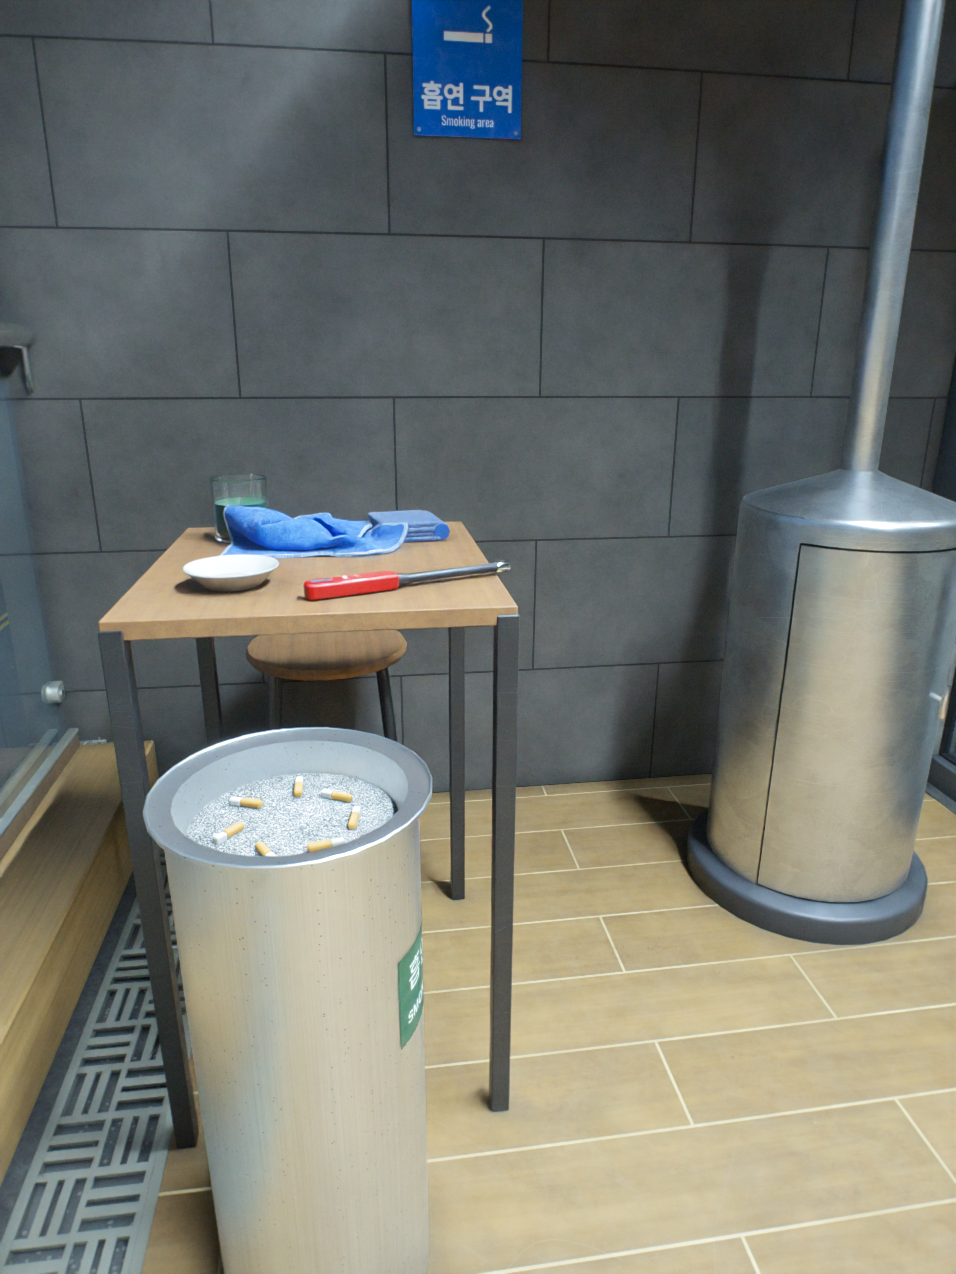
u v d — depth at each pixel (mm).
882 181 1272
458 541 1222
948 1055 1222
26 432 1591
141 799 911
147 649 1757
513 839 997
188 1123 1060
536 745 1965
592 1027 1276
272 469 1680
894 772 1397
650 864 1690
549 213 1606
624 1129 1105
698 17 1537
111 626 850
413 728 1904
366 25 1465
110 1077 1194
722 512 1851
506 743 956
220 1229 845
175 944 1469
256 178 1515
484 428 1717
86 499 1646
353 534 1180
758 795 1483
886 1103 1143
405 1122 810
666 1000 1330
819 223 1686
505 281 1633
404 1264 863
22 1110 1066
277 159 1510
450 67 1501
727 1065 1207
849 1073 1192
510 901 1025
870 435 1371
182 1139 1067
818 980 1373
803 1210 997
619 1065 1207
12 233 1485
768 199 1657
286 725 1857
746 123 1606
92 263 1518
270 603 912
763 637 1414
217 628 867
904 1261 938
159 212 1509
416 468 1722
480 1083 1176
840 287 1733
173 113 1464
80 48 1413
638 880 1638
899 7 1580
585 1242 961
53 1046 1179
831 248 1705
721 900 1554
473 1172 1045
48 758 1640
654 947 1451
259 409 1641
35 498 1631
